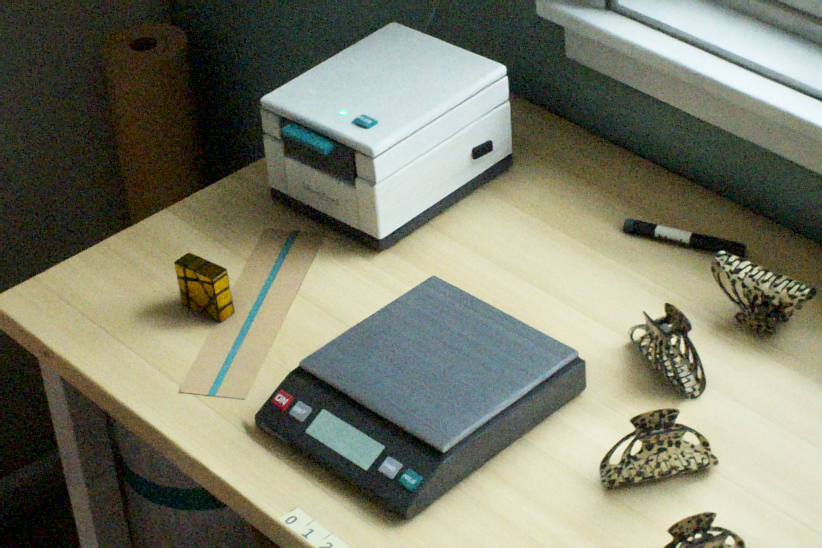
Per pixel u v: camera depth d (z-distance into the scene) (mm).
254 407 1995
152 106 2851
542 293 2114
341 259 2190
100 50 2856
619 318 2070
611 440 1917
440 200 2234
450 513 1851
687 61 2140
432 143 2183
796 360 1994
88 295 2170
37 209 2995
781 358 1998
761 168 2173
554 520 1833
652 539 1804
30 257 3023
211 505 2754
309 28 2740
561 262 2156
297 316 2112
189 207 2294
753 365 1993
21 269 3020
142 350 2084
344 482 1896
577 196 2256
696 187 2253
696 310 2071
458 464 1865
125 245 2242
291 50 2800
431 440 1858
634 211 2224
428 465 1851
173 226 2265
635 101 2285
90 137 3008
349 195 2176
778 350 2009
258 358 2057
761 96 2072
